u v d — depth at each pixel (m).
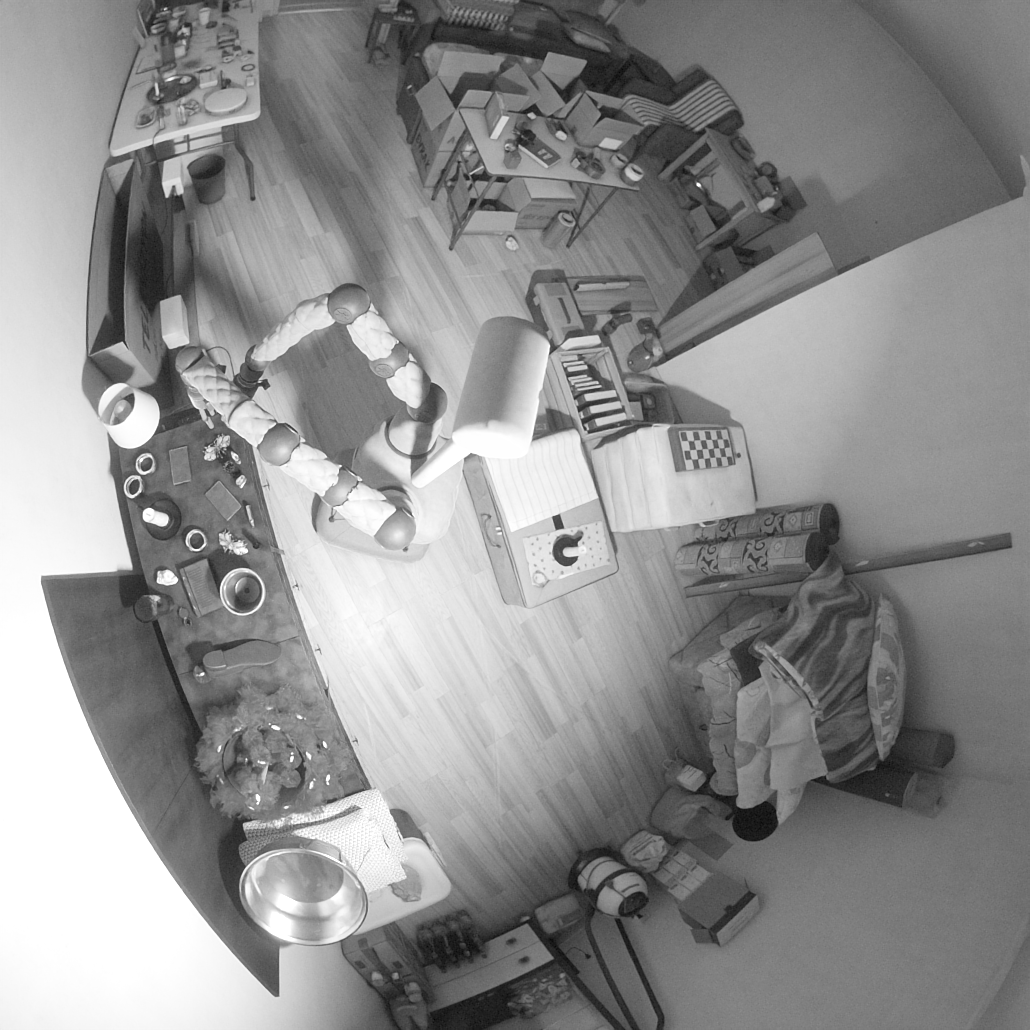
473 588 2.315
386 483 1.348
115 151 1.045
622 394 2.473
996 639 1.354
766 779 2.094
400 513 1.179
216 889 0.874
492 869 2.231
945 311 1.122
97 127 0.880
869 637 1.683
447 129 1.862
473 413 0.634
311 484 1.049
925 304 1.190
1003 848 0.965
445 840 2.153
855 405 1.740
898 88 1.224
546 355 0.687
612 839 2.531
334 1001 1.064
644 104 2.618
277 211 2.019
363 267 2.197
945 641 1.663
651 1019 1.442
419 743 2.155
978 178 1.145
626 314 2.557
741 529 2.507
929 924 0.998
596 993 1.769
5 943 0.162
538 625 2.430
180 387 1.830
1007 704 1.309
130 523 1.370
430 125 1.833
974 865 1.071
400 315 2.261
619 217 2.908
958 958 0.665
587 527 2.224
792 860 2.033
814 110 1.927
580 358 2.521
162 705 1.135
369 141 2.232
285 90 2.008
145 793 0.807
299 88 2.046
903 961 0.921
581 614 2.529
